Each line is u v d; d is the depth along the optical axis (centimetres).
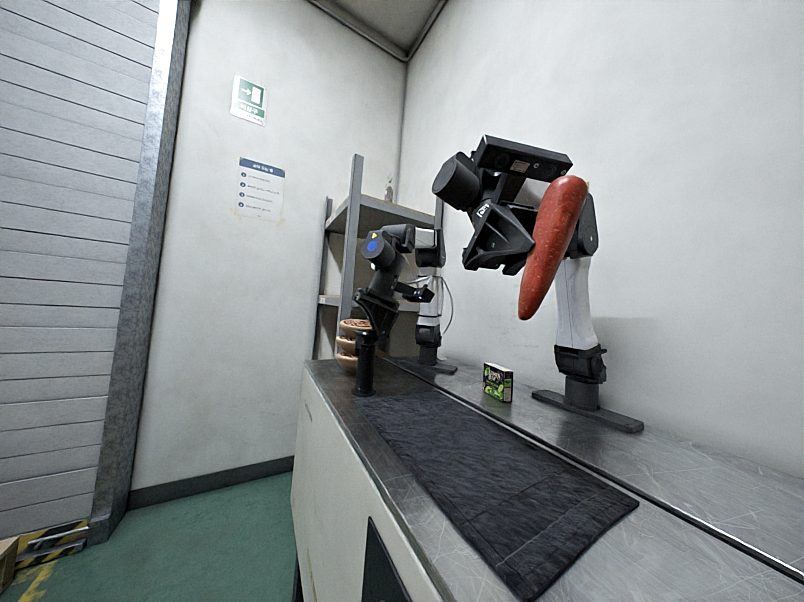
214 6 120.9
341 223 127.5
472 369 87.7
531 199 45.9
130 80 100.8
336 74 150.2
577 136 70.8
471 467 31.9
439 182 38.5
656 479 33.3
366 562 28.9
